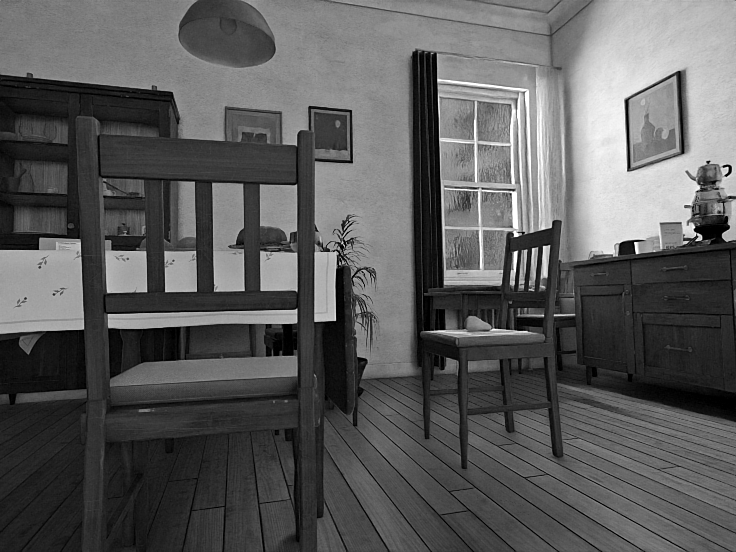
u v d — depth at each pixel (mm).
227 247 3432
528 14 4135
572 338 4029
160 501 1490
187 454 1934
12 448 2067
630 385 3238
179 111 3389
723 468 1682
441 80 3988
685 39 3019
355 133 3741
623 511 1359
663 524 1279
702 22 2911
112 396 829
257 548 1190
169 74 3383
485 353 1753
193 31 1775
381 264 3746
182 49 3416
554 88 4244
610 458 1799
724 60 2781
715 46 2833
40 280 1135
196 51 1818
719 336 2350
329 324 1558
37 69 3159
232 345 3408
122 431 800
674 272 2578
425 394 2087
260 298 843
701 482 1560
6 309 1117
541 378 3568
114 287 1176
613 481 1578
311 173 838
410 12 3909
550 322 1836
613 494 1475
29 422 2519
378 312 3719
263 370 980
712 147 2850
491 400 2838
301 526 842
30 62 3150
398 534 1246
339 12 3755
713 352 2379
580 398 2854
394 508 1400
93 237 770
